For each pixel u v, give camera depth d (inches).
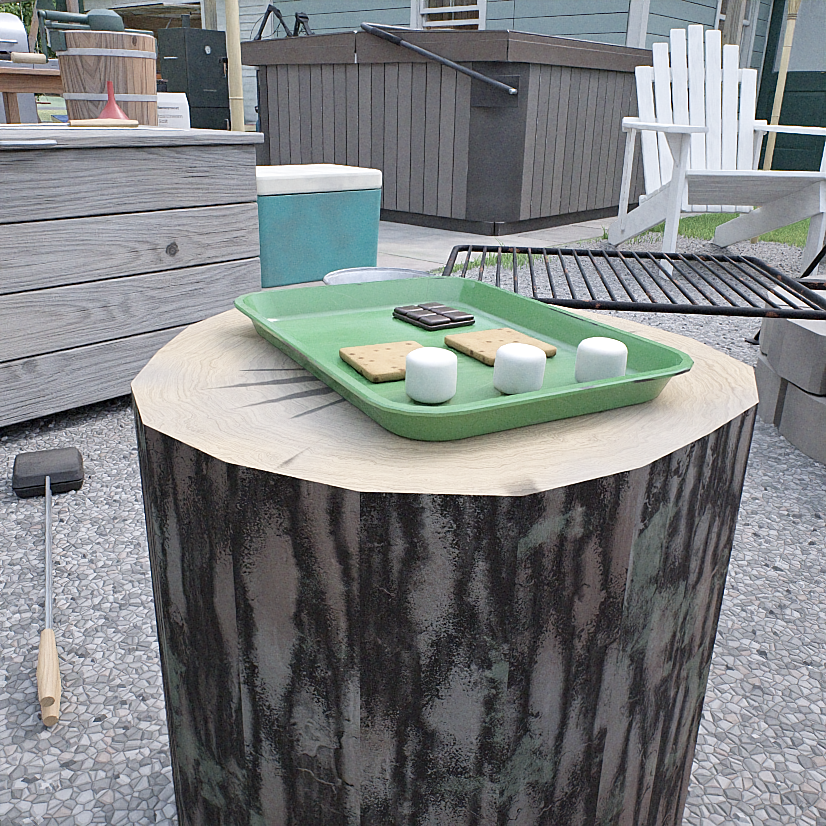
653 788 21.57
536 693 16.82
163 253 66.65
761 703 36.45
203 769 20.11
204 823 20.89
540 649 16.43
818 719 35.57
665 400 19.83
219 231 70.20
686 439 17.52
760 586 45.42
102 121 68.36
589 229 176.29
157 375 20.74
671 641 19.64
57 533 49.16
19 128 59.55
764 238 168.43
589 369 19.84
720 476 19.17
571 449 16.86
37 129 60.60
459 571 15.39
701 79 144.30
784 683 37.76
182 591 18.45
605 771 19.03
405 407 16.16
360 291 27.00
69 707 35.22
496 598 15.58
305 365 20.95
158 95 106.46
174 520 17.86
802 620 42.47
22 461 54.62
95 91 92.95
